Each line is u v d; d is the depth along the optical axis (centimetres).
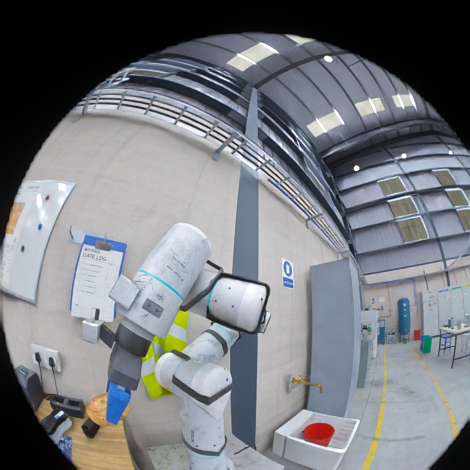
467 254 195.7
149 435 42.7
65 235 31.4
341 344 128.3
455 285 249.1
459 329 96.8
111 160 43.7
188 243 24.0
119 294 15.6
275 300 127.8
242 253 108.6
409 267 468.9
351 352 119.3
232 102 173.9
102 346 42.6
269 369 112.0
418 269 432.5
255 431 90.5
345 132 527.3
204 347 43.4
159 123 62.0
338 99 307.3
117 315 50.7
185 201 81.1
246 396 92.0
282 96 368.3
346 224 601.4
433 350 211.1
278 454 83.8
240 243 108.5
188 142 82.8
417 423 48.2
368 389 180.8
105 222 47.9
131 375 13.8
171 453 28.0
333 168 790.0
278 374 118.8
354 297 133.3
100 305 42.5
